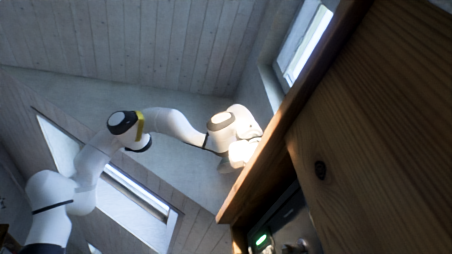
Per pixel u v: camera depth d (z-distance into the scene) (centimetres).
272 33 177.1
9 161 350.0
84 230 393.5
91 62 199.7
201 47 201.9
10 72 189.1
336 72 35.5
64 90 192.5
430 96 22.7
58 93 188.8
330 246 33.1
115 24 179.6
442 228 20.7
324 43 34.9
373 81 29.1
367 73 30.0
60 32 179.0
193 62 211.6
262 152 52.6
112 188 296.2
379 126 27.7
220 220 78.5
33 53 188.1
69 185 87.1
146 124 96.6
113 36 186.0
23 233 418.4
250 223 78.9
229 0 176.9
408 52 25.2
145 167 167.4
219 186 174.1
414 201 23.2
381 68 28.2
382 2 29.0
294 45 158.8
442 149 21.3
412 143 23.9
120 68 207.1
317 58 36.2
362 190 29.0
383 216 26.1
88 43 187.6
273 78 184.7
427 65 23.3
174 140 190.5
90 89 201.2
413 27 25.0
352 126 31.5
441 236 20.7
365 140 29.3
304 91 40.7
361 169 29.5
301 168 41.5
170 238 221.8
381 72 28.1
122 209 283.0
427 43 23.5
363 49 31.0
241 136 82.3
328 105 36.4
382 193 26.5
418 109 23.7
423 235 22.1
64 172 278.3
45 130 223.9
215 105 233.8
